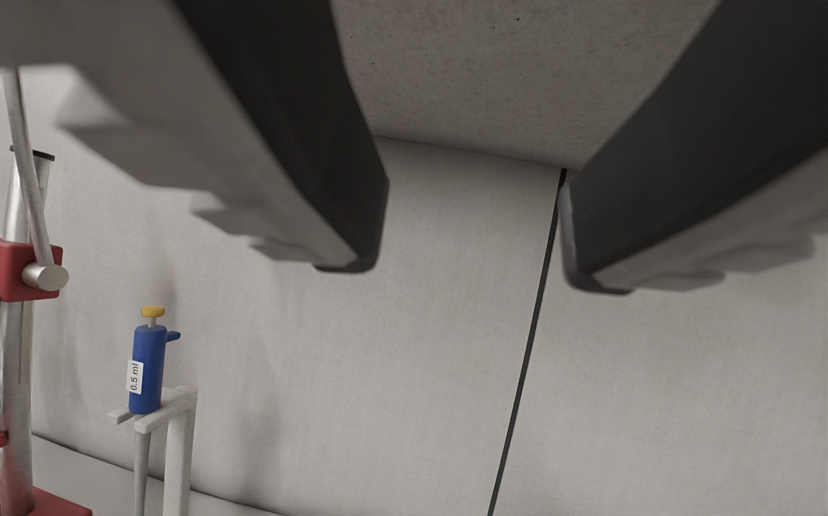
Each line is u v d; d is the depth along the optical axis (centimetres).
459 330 37.5
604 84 19.8
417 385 37.9
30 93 39.3
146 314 24.0
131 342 39.7
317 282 38.1
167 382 39.6
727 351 35.9
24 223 25.2
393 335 37.9
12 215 24.5
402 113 29.8
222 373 39.1
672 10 13.3
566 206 5.3
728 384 36.1
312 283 38.1
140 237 39.1
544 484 37.6
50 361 40.5
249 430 39.2
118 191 39.0
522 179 36.5
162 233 38.9
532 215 36.6
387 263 37.6
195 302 39.0
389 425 38.3
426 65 21.6
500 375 37.4
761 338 35.6
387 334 37.9
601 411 37.0
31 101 39.3
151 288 39.2
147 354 24.0
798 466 35.9
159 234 38.9
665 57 16.2
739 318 35.7
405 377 38.0
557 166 35.8
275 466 39.3
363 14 17.7
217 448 39.6
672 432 36.6
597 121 24.5
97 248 39.4
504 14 15.9
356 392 38.3
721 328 35.9
